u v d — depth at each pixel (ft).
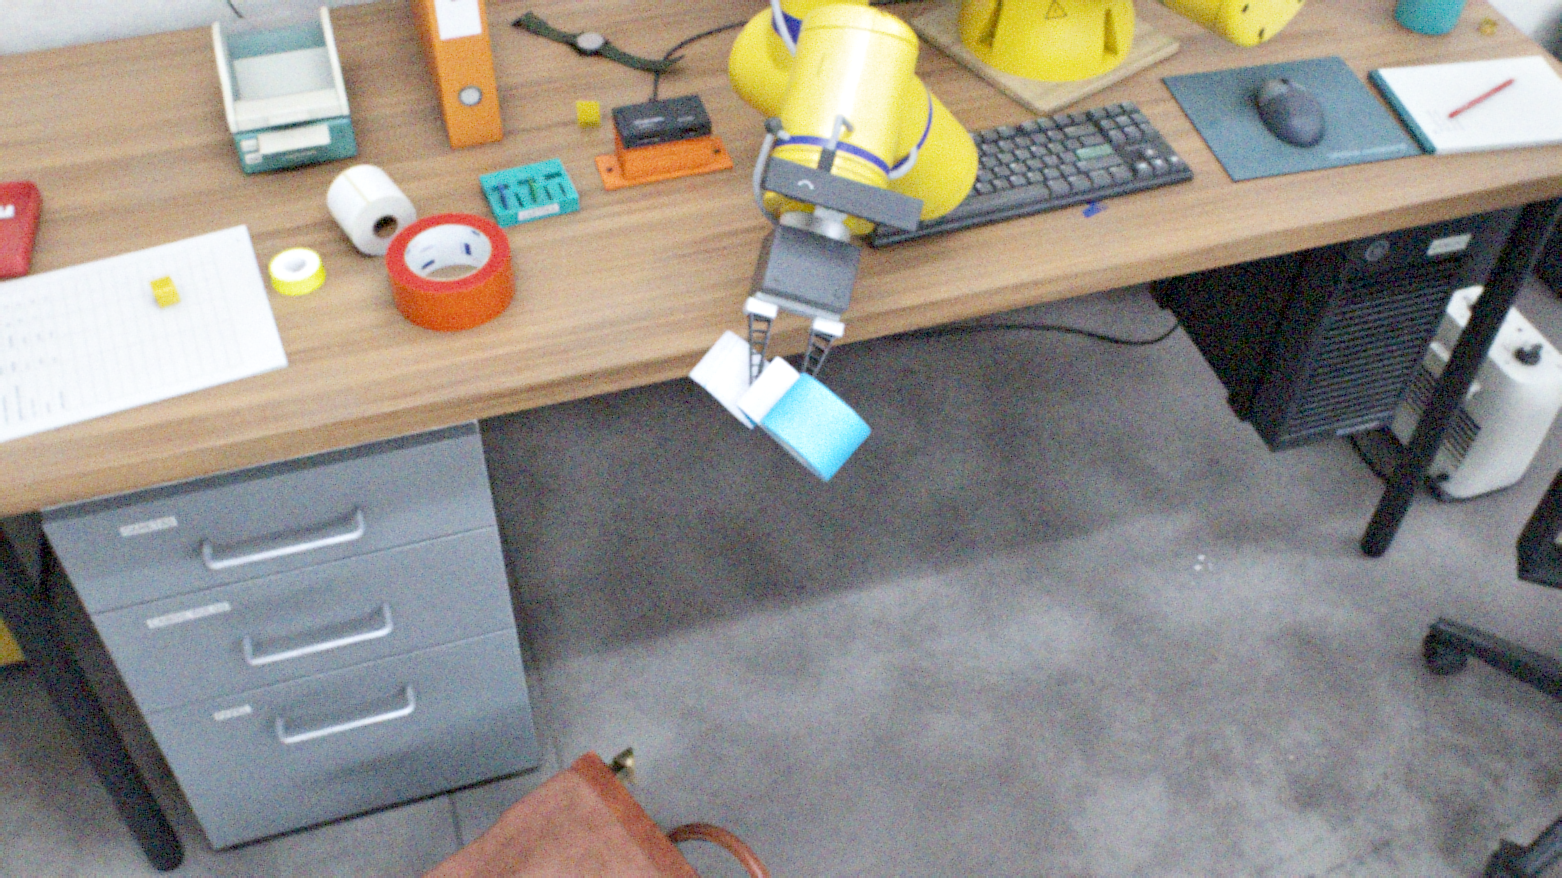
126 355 4.499
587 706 6.538
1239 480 7.499
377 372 4.478
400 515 4.924
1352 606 6.989
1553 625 6.940
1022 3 5.376
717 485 7.404
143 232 4.884
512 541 7.142
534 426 7.644
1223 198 5.122
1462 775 6.400
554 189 4.985
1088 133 5.243
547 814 5.315
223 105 5.359
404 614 5.291
